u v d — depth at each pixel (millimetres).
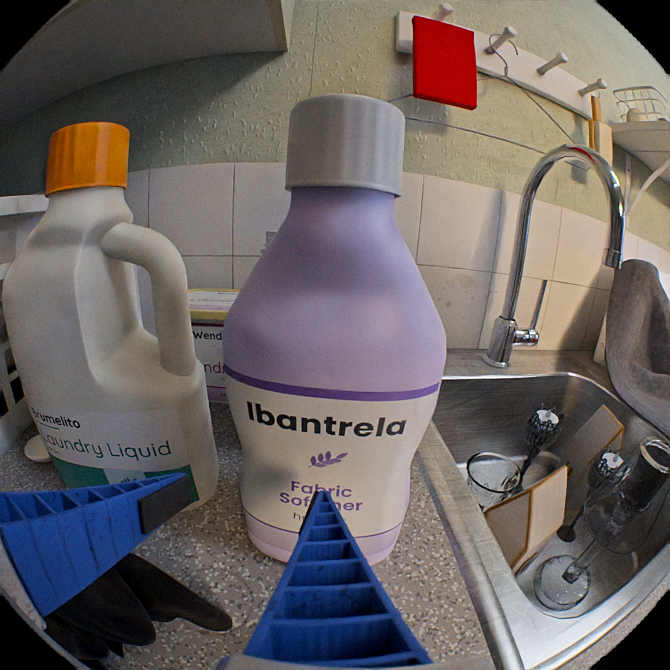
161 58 335
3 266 184
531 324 484
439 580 162
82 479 171
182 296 179
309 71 392
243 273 494
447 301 532
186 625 118
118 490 75
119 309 181
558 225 492
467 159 454
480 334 559
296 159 108
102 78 336
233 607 138
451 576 164
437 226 486
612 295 451
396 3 341
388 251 114
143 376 171
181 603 114
